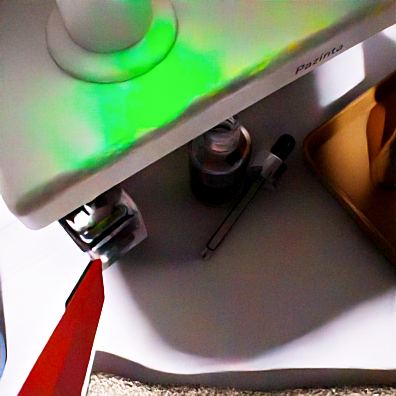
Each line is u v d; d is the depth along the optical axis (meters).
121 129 0.143
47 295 0.285
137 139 0.144
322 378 0.271
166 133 0.148
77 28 0.137
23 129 0.143
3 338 0.276
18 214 0.137
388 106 0.326
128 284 0.288
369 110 0.325
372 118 0.323
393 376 0.270
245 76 0.151
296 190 0.309
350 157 0.313
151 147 0.149
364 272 0.292
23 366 0.270
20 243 0.295
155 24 0.151
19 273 0.289
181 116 0.147
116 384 0.252
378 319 0.282
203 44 0.154
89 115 0.145
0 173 0.139
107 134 0.143
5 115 0.145
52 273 0.289
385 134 0.319
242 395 0.253
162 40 0.149
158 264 0.292
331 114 0.328
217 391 0.257
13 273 0.289
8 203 0.137
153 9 0.153
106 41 0.141
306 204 0.306
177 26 0.156
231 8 0.159
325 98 0.332
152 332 0.279
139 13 0.137
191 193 0.308
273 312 0.283
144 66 0.147
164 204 0.305
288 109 0.328
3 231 0.298
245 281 0.289
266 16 0.158
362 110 0.323
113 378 0.254
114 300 0.285
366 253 0.296
